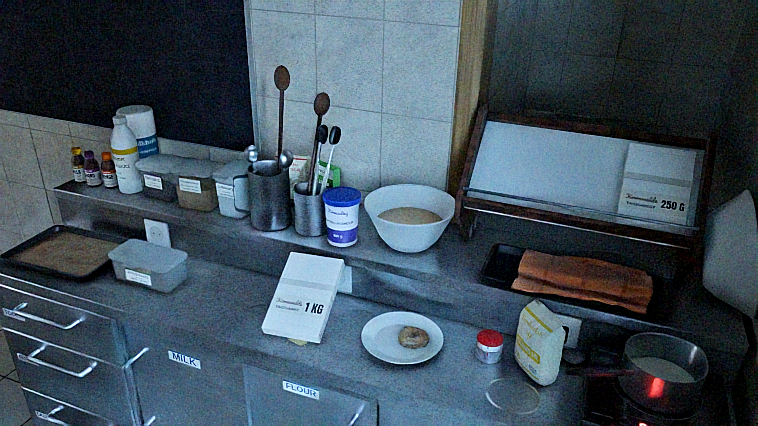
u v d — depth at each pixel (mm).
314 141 1696
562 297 1422
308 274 1565
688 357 1285
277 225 1697
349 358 1425
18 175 2446
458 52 1569
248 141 1914
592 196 1463
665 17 2304
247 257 1743
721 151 2110
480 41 1524
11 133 2355
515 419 1264
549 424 1254
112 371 1718
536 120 1556
